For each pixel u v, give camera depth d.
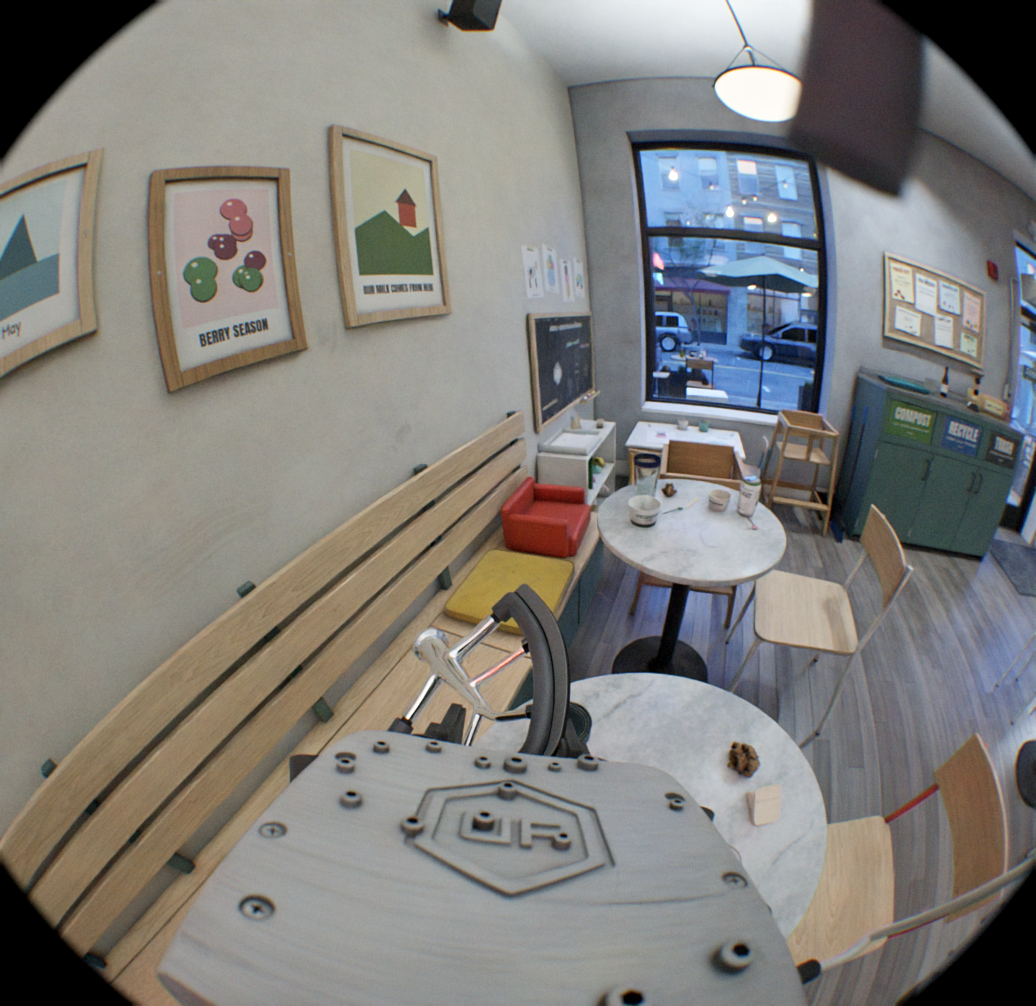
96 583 0.378
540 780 0.080
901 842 0.471
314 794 0.056
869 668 1.186
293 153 0.520
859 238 1.464
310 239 0.669
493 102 1.080
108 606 0.400
